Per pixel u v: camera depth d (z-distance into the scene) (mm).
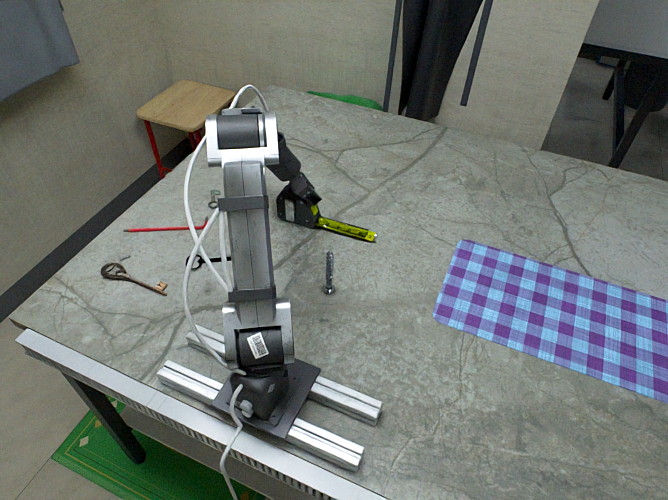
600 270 981
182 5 1918
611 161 2245
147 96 2100
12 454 1427
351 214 1086
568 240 1041
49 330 854
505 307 908
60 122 1730
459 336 863
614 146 2281
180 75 2173
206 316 883
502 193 1150
